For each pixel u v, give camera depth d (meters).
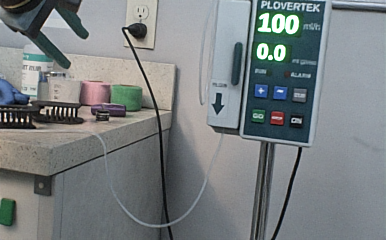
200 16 1.045
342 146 0.991
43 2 0.624
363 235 0.996
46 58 1.045
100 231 0.794
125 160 0.859
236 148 1.051
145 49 1.086
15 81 1.158
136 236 0.960
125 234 0.902
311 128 0.619
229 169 1.059
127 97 0.987
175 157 1.091
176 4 1.057
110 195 0.815
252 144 1.041
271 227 1.046
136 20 1.079
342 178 0.997
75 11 0.580
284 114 0.625
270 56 0.623
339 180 0.999
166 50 1.073
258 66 0.628
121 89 0.985
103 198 0.790
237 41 0.633
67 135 0.695
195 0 1.045
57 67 1.124
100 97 1.022
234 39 0.634
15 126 0.707
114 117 0.900
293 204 1.029
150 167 0.990
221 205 1.072
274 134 0.631
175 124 1.083
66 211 0.677
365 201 0.989
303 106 0.618
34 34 0.631
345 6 0.953
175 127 1.084
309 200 1.019
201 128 1.068
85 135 0.707
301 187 1.021
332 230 1.012
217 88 0.646
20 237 0.664
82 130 0.718
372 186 0.982
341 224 1.006
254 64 0.630
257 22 0.623
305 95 0.613
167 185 1.102
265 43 0.623
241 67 0.635
